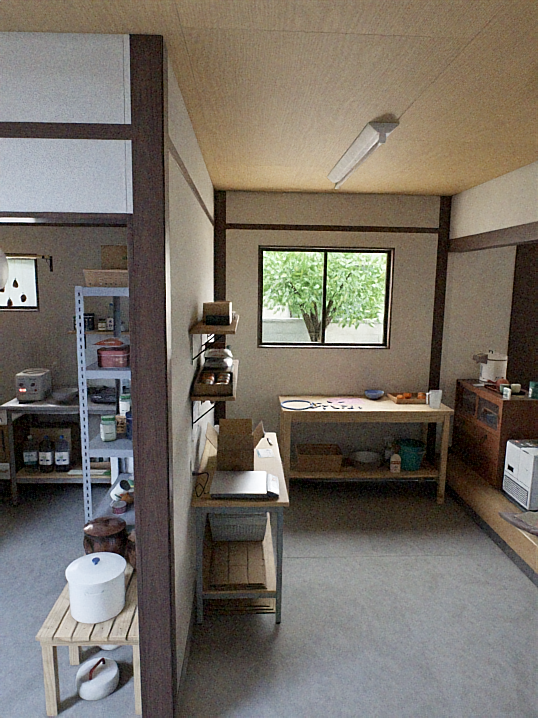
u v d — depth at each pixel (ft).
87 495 8.730
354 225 14.244
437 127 8.018
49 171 5.283
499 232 11.485
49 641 6.702
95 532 8.001
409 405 13.872
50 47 5.098
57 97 5.174
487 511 11.978
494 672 7.775
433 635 8.608
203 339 10.747
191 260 8.235
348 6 4.534
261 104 7.117
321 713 6.998
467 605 9.432
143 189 5.336
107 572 6.942
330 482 15.257
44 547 11.271
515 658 8.073
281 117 7.670
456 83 6.238
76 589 6.796
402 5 4.498
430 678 7.650
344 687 7.464
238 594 8.747
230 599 9.413
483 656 8.117
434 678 7.651
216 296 14.370
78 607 6.835
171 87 5.861
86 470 8.662
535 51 5.322
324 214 14.163
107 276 8.366
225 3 4.516
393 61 5.655
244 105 7.167
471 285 14.647
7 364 14.431
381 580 10.218
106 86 5.179
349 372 14.891
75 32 5.074
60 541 11.547
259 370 14.768
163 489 5.856
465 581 10.206
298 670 7.789
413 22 4.791
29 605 9.236
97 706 7.048
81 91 5.176
